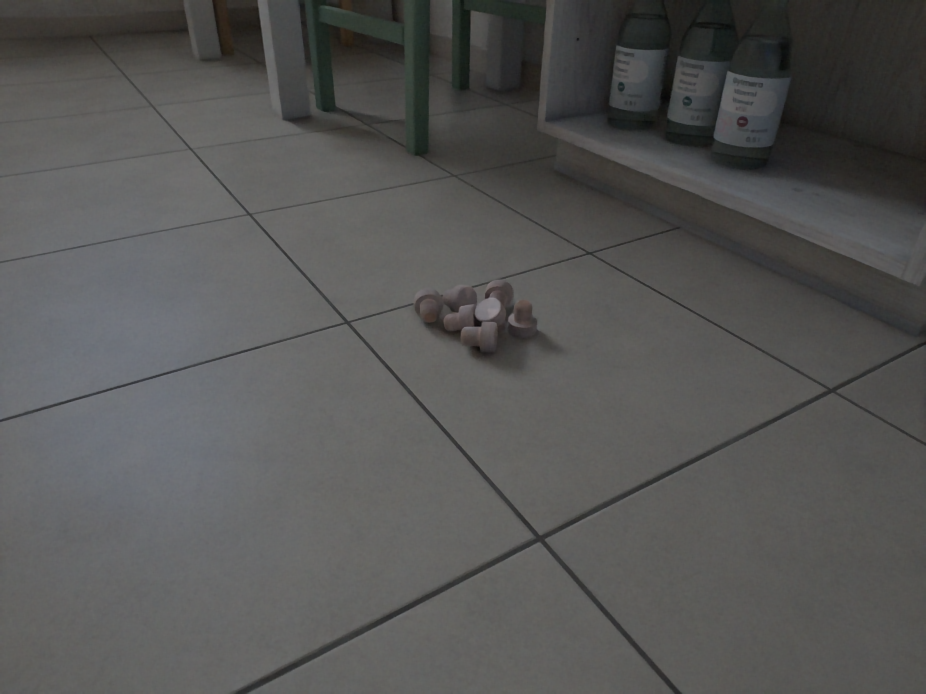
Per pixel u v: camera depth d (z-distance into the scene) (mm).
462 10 1488
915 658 401
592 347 673
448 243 874
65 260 813
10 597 424
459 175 1093
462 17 1496
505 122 1358
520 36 1535
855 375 640
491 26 1533
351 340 676
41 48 1909
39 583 433
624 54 957
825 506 499
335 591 431
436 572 444
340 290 763
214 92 1519
